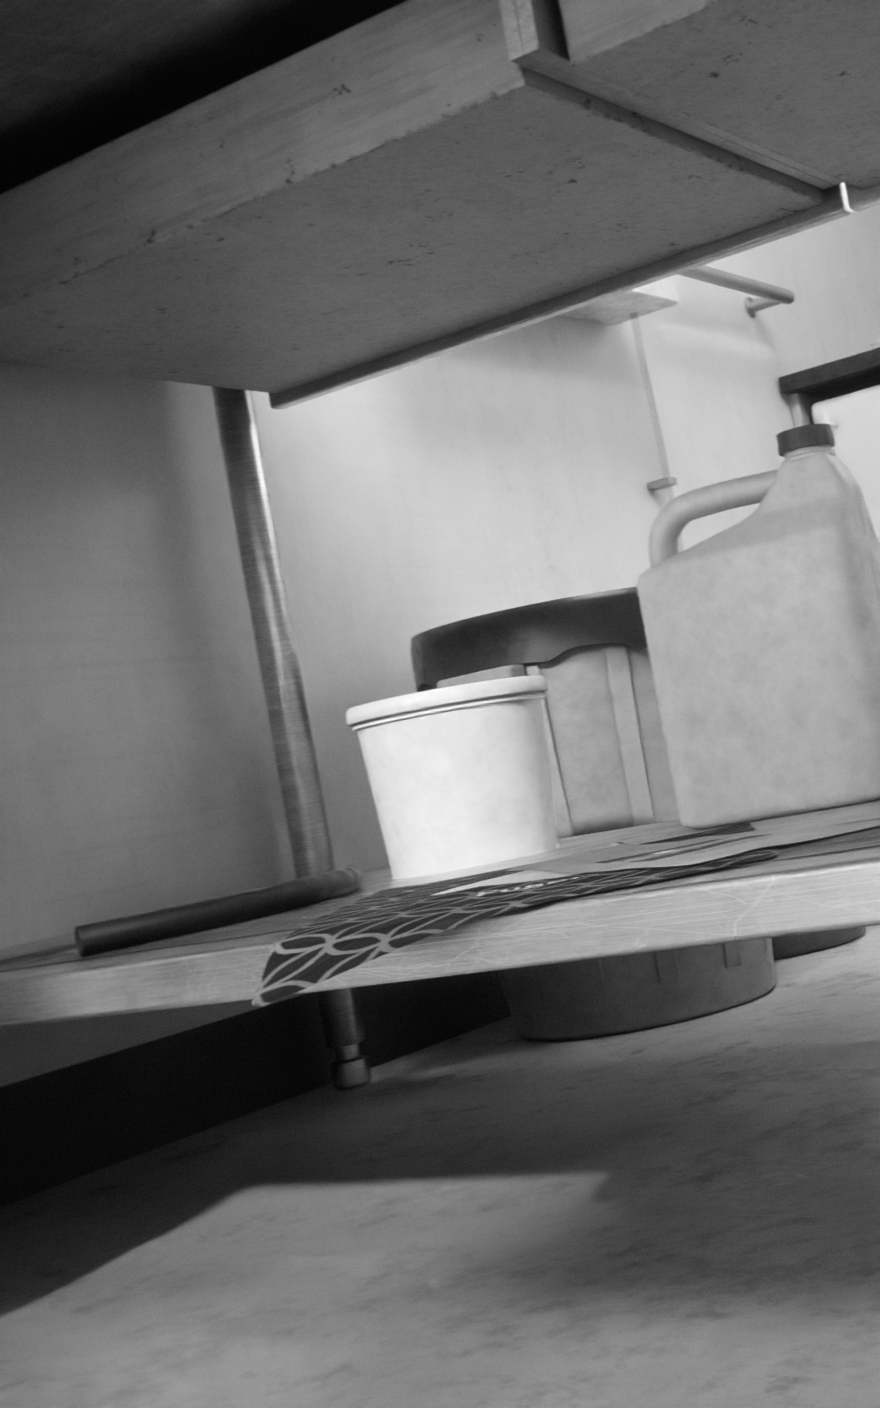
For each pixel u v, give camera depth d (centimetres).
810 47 117.7
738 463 293.7
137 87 131.4
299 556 199.6
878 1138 119.8
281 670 184.3
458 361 231.8
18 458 168.8
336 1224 123.7
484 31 116.4
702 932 82.5
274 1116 174.8
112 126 137.6
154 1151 167.3
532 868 108.3
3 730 162.1
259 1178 145.0
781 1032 169.5
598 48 112.2
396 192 130.9
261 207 128.9
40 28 119.4
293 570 198.4
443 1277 105.0
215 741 184.0
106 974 102.5
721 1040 171.3
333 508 205.9
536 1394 82.1
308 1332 98.8
